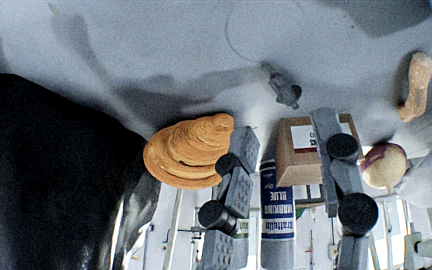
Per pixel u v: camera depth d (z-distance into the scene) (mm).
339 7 68
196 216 2131
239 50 106
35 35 79
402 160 175
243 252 237
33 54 94
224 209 66
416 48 71
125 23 86
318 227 1732
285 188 268
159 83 138
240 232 250
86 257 111
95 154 161
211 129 164
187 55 111
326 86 126
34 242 84
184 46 104
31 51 91
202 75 129
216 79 132
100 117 177
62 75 122
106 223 145
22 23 66
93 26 85
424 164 147
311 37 90
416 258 698
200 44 103
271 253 224
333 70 110
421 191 158
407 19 57
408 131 176
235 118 182
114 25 86
